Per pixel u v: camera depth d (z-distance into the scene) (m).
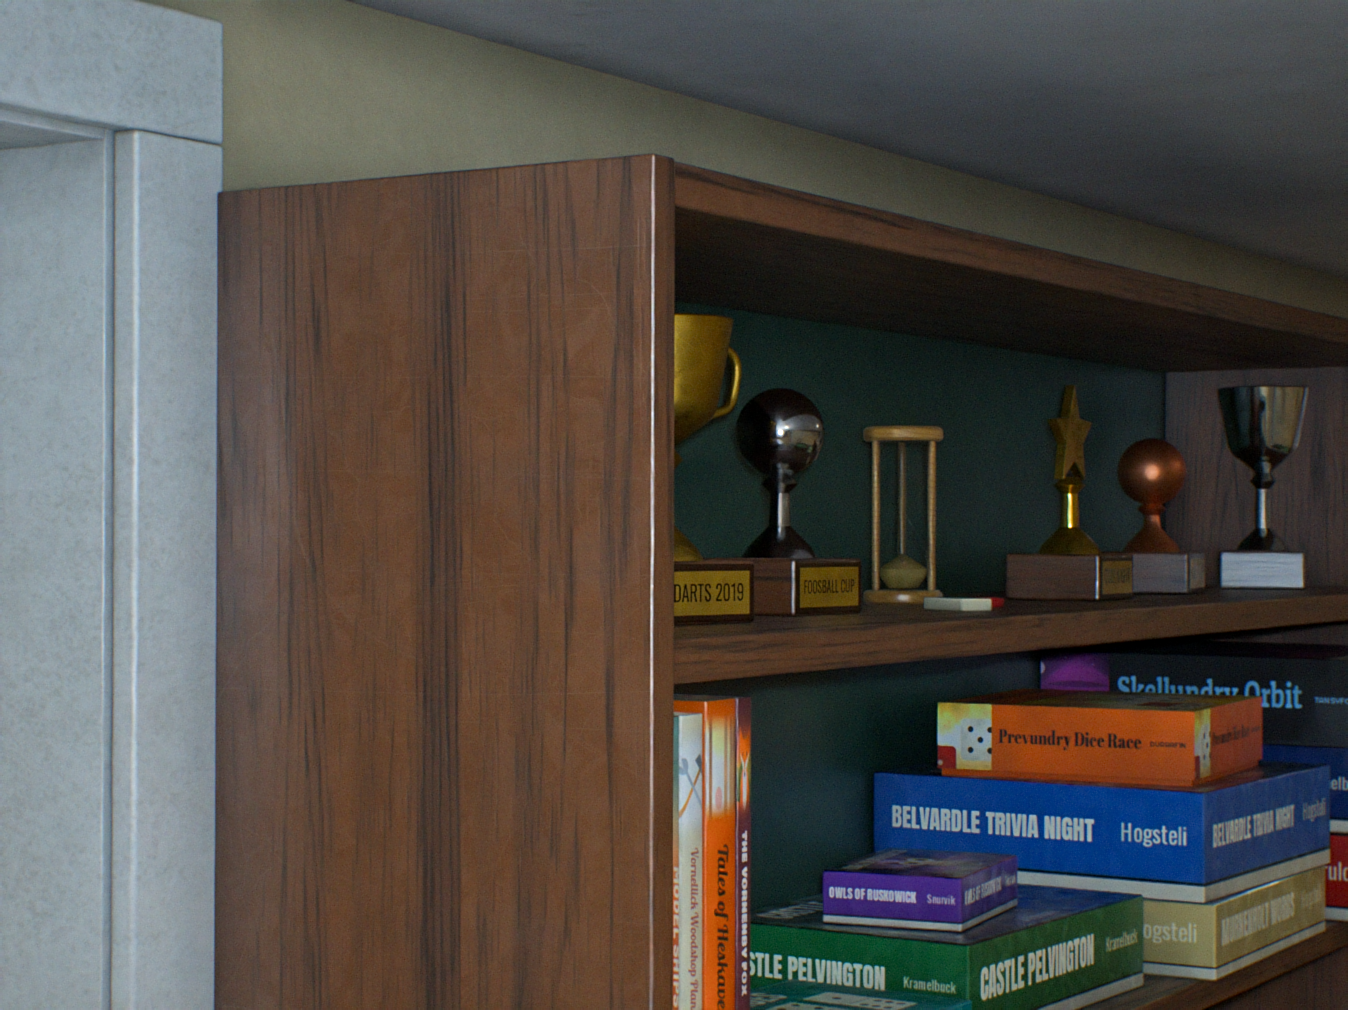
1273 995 2.457
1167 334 2.028
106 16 1.277
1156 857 1.852
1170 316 1.857
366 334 1.292
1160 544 2.104
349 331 1.298
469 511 1.258
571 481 1.226
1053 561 1.893
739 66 1.669
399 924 1.278
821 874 1.915
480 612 1.254
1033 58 1.639
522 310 1.242
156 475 1.307
